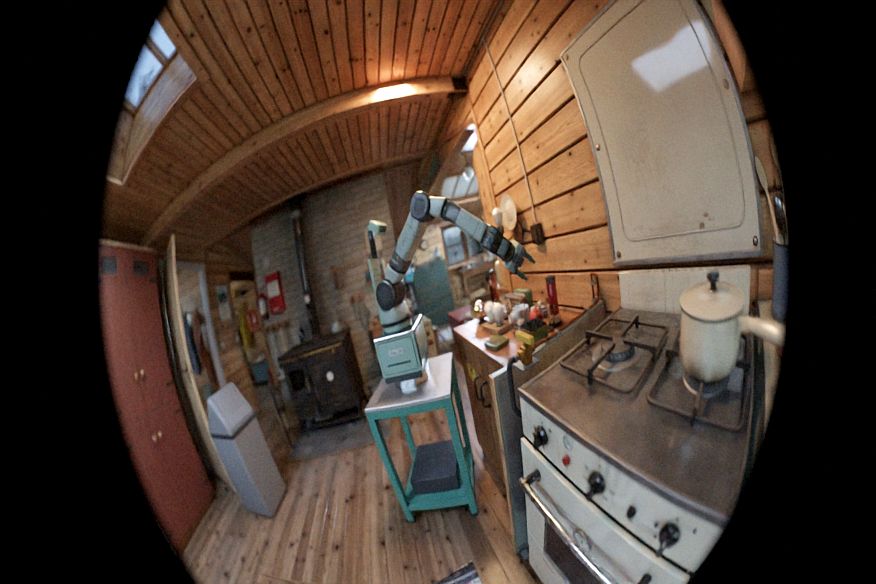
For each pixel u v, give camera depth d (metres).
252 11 0.358
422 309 4.793
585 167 0.713
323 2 0.553
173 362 0.911
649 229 0.481
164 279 0.893
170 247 0.810
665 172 0.379
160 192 0.538
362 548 0.780
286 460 1.500
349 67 0.998
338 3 0.597
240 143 0.961
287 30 0.568
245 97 0.712
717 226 0.226
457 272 5.407
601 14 0.378
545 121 0.865
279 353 2.351
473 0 0.792
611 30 0.377
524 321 0.900
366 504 1.108
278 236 2.432
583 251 0.821
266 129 1.024
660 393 0.236
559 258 0.981
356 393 2.076
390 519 0.989
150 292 0.544
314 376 1.935
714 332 0.131
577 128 0.695
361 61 0.996
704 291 0.181
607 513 0.207
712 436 0.083
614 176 0.579
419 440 1.704
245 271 3.087
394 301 1.008
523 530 0.635
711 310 0.144
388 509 1.065
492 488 1.071
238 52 0.464
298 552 0.644
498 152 1.285
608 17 0.361
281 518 0.853
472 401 1.298
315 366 1.946
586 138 0.672
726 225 0.192
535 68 0.794
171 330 0.903
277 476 1.099
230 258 2.582
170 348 0.905
